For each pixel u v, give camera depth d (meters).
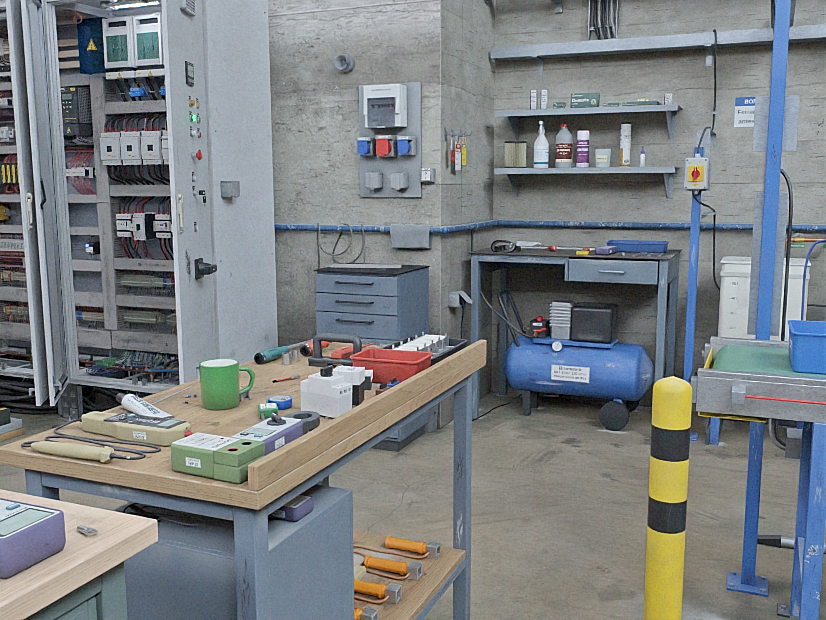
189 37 3.591
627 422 4.209
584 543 2.922
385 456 3.859
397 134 4.123
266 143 4.286
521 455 3.867
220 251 3.978
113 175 4.613
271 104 4.403
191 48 3.620
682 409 1.723
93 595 0.998
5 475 3.623
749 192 4.330
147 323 4.687
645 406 4.700
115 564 0.986
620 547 2.889
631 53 4.462
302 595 1.546
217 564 1.419
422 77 4.051
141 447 1.464
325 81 4.259
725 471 3.644
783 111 2.371
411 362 1.875
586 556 2.820
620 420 4.221
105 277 4.683
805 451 2.350
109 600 1.022
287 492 1.390
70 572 0.921
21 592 0.864
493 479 3.555
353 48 4.172
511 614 2.443
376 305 3.810
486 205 4.768
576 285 4.757
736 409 1.977
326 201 4.355
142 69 4.314
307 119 4.331
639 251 4.298
